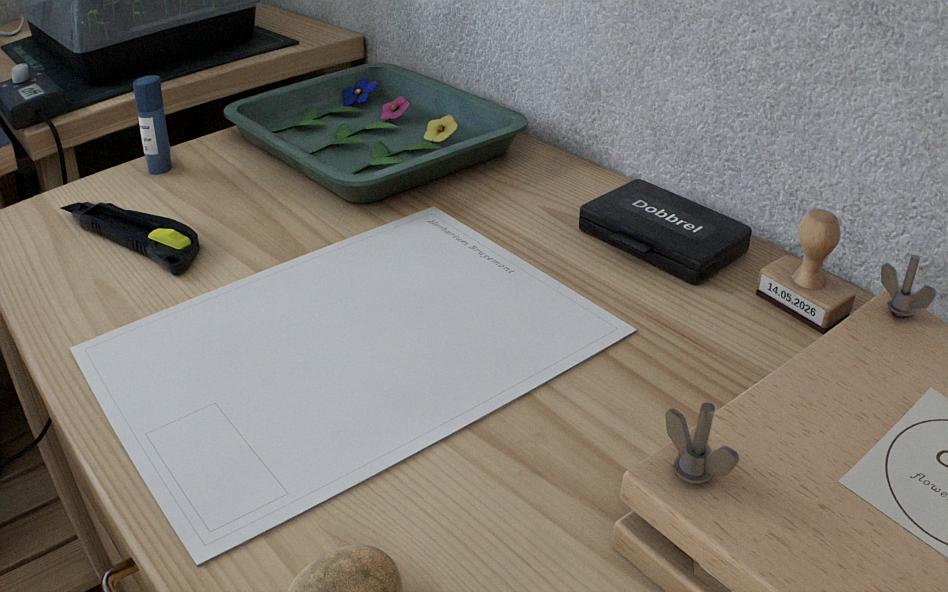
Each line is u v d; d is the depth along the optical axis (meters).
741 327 0.521
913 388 0.387
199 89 0.828
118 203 0.673
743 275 0.573
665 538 0.356
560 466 0.421
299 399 0.463
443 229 0.625
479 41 0.799
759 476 0.343
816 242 0.500
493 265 0.582
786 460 0.350
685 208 0.614
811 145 0.562
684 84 0.632
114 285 0.565
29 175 1.301
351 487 0.408
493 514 0.394
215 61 0.854
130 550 0.378
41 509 1.116
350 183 0.631
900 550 0.300
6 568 1.013
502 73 0.791
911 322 0.437
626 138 0.701
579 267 0.582
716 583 0.327
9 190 1.229
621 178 0.702
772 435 0.364
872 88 0.505
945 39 0.447
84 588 1.015
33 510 1.120
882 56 0.490
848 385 0.392
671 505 0.331
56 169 0.767
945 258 0.503
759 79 0.576
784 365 0.408
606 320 0.526
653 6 0.625
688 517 0.325
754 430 0.368
